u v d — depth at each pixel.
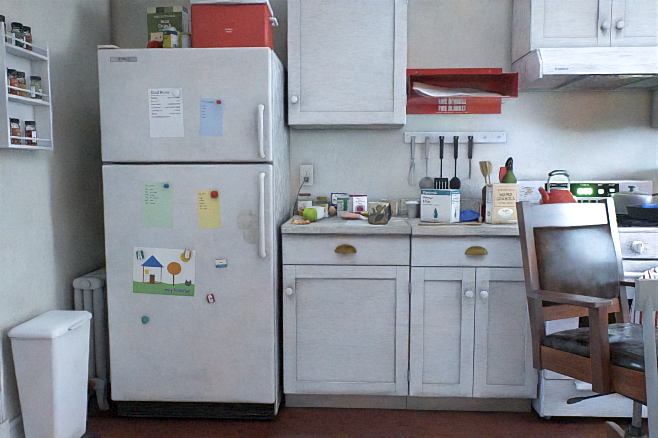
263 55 2.273
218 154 2.321
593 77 2.509
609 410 2.419
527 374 2.486
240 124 2.304
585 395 2.418
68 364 2.161
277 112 2.485
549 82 2.729
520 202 2.042
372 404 2.622
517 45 2.814
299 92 2.689
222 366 2.407
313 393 2.549
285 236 2.485
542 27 2.605
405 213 3.021
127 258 2.382
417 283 2.471
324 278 2.503
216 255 2.362
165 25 2.648
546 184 2.922
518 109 2.957
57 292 2.478
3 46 1.971
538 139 2.967
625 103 2.927
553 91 2.939
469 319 2.475
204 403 2.479
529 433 2.373
